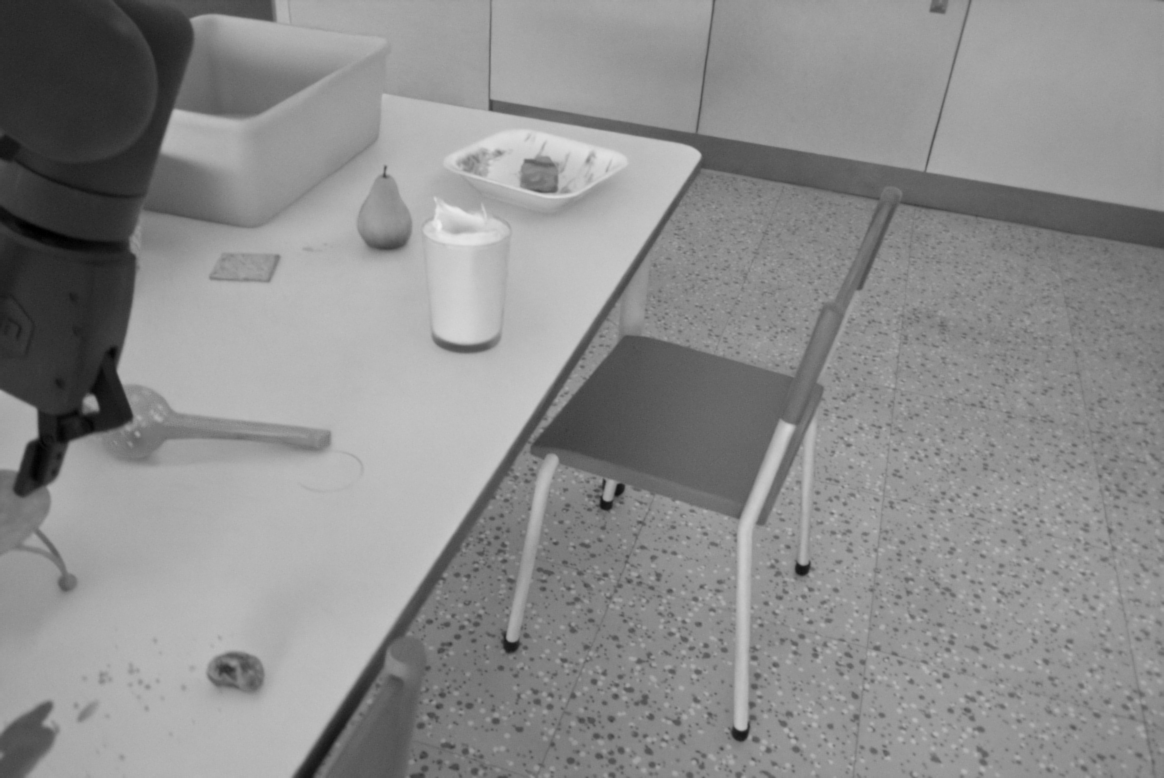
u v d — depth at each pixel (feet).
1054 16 8.955
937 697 4.917
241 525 2.529
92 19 1.409
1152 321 8.449
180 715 2.045
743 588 4.169
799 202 10.134
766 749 4.597
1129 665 5.178
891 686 4.956
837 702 4.851
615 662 4.967
